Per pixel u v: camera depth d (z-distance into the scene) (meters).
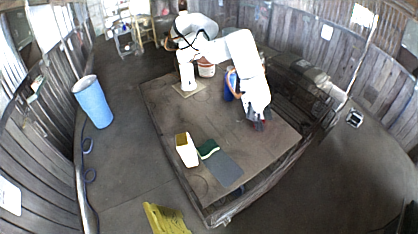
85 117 2.130
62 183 1.042
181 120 0.971
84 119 2.098
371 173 1.260
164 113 1.018
